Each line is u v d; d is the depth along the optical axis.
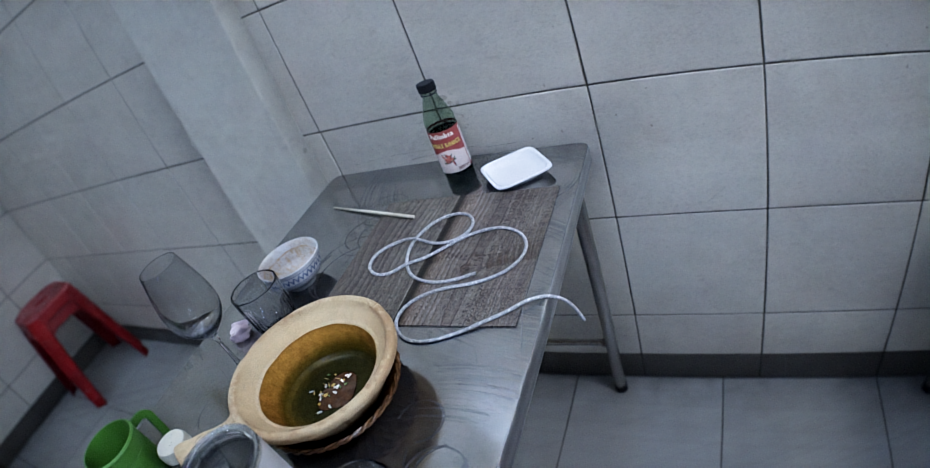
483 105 1.019
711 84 0.854
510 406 0.584
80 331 2.370
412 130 1.110
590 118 0.971
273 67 1.097
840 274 1.016
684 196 1.019
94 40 1.186
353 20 0.970
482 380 0.626
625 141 0.980
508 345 0.657
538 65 0.930
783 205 0.959
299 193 1.253
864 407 1.124
